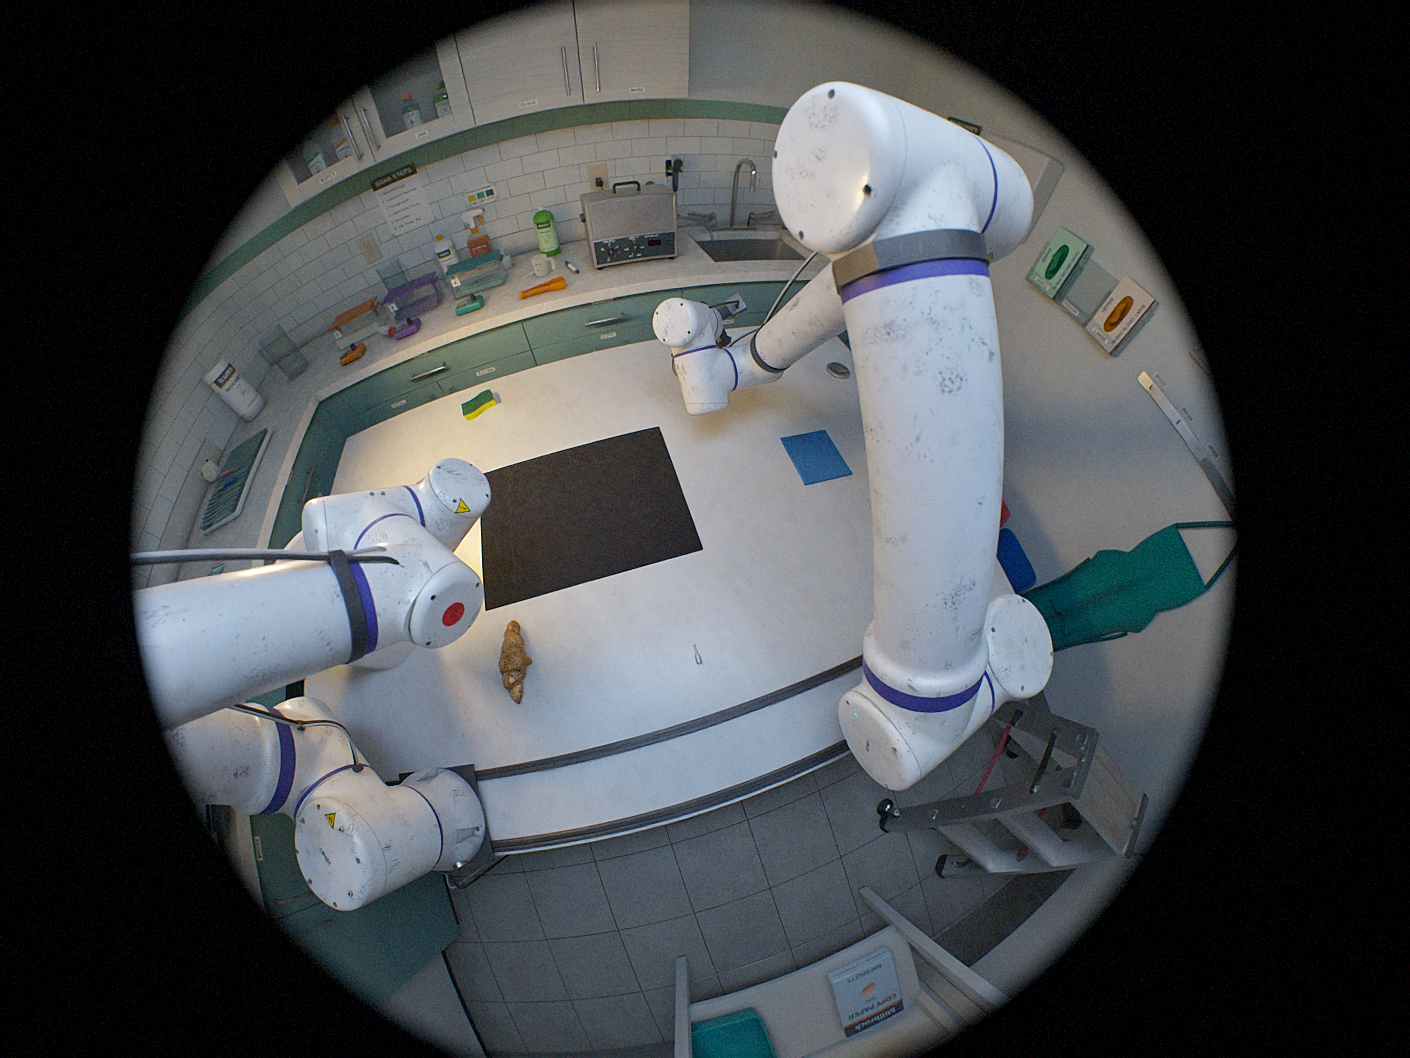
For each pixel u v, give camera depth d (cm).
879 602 34.6
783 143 18.0
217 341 68.0
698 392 71.1
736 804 114.1
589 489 83.2
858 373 26.6
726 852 105.9
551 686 63.9
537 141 83.6
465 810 46.8
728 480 84.9
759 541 77.9
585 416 94.2
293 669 17.1
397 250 97.6
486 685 63.3
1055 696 110.0
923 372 20.8
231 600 13.3
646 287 104.9
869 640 39.3
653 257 109.3
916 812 94.3
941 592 27.2
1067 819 93.9
